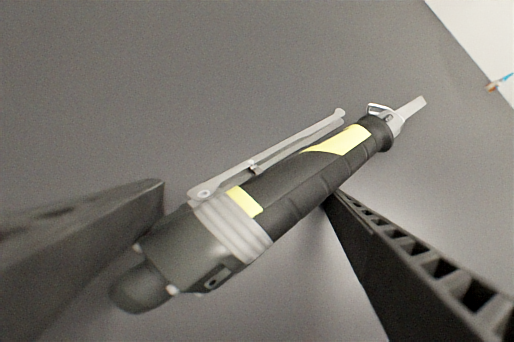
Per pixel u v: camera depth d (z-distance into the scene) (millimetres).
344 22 195
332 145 95
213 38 101
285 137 106
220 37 104
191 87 86
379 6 277
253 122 98
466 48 625
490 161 331
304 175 79
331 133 128
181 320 60
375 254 55
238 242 57
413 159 179
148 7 87
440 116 263
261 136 97
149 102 75
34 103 58
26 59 60
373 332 95
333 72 153
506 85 757
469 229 195
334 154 92
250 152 91
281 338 73
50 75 62
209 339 62
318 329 81
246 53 110
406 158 172
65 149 58
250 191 66
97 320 51
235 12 116
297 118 115
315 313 83
